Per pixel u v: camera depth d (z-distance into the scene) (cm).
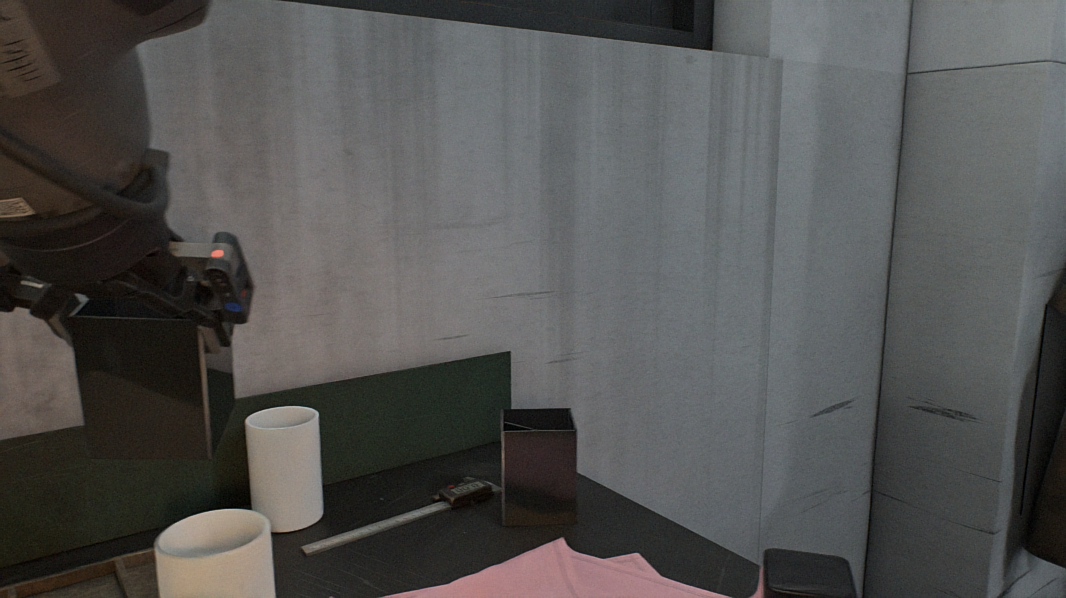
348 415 89.1
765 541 146.2
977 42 139.5
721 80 120.5
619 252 113.3
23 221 31.3
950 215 146.7
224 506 82.2
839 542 162.1
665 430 125.0
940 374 151.6
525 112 100.0
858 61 140.8
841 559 61.2
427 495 86.1
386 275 91.9
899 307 156.9
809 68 132.8
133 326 46.8
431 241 94.8
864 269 152.2
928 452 155.3
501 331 103.0
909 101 150.7
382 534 77.1
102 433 49.4
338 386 87.8
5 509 70.5
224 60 77.9
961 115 143.1
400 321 93.9
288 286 85.2
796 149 134.0
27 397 72.2
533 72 99.8
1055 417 156.0
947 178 146.4
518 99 99.1
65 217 31.7
